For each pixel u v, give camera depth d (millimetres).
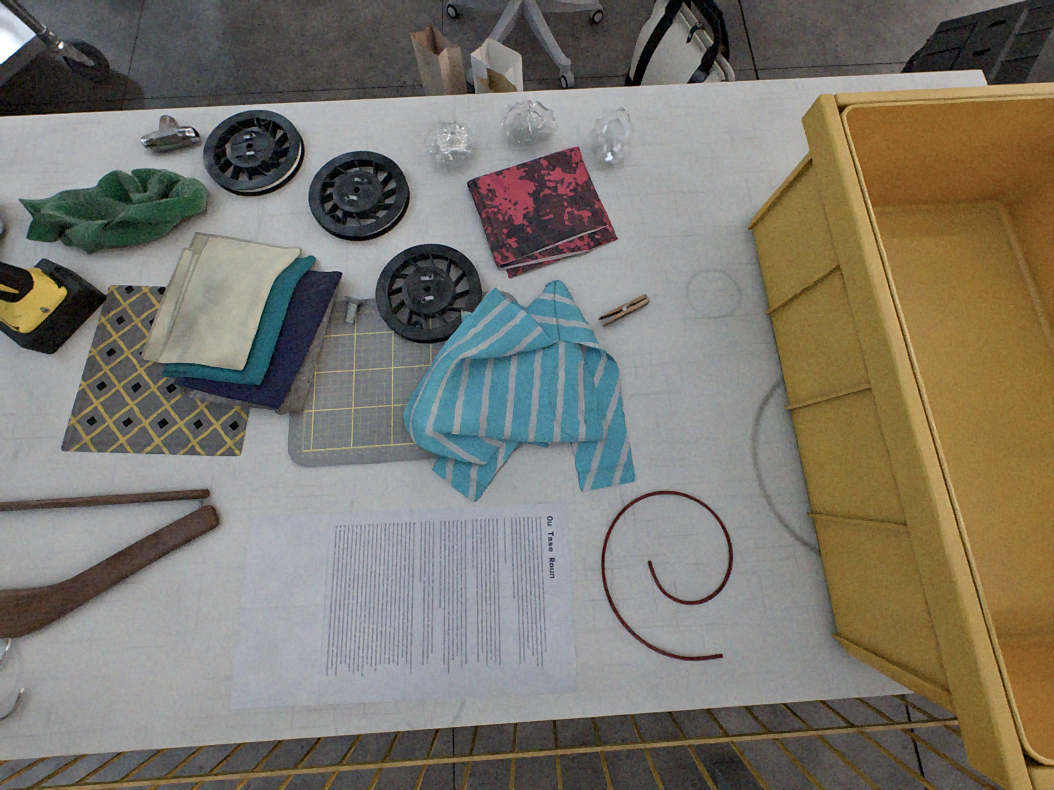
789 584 450
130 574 443
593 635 438
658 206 560
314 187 549
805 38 1635
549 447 484
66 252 542
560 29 1643
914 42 1631
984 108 402
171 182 537
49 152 578
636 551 458
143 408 493
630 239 548
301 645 435
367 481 475
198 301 509
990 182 515
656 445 485
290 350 484
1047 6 834
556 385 484
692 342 515
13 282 456
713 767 1068
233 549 457
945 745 1080
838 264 396
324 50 1615
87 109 1547
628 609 444
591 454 479
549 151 580
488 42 1303
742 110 598
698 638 438
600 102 600
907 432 325
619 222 554
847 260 374
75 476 475
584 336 494
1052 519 461
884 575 372
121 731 417
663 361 509
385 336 513
